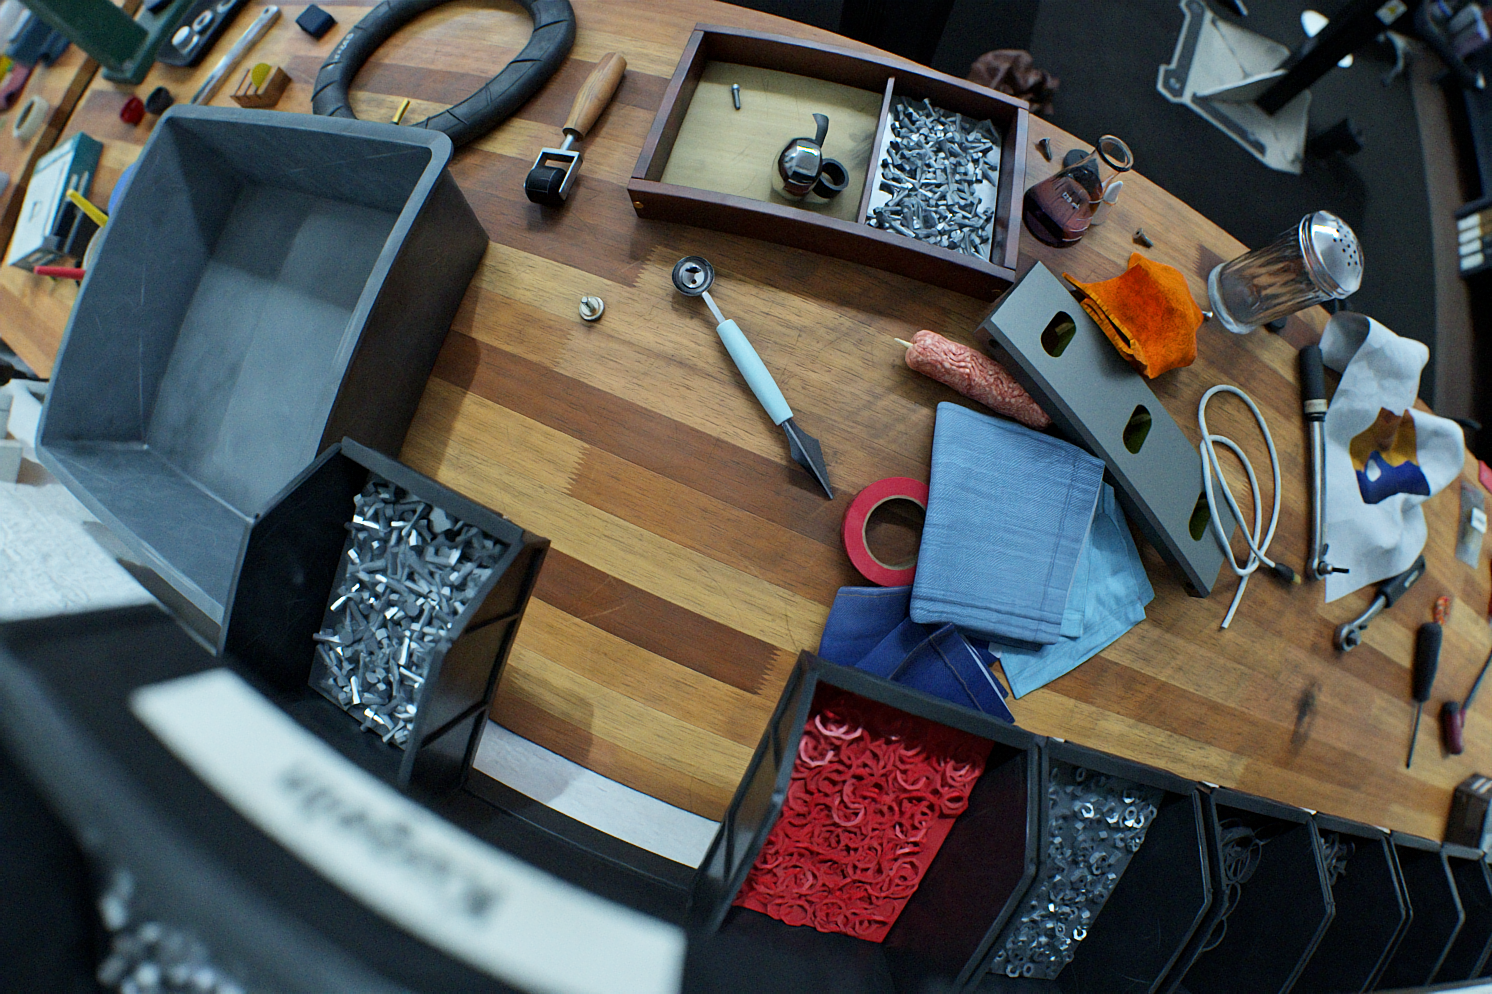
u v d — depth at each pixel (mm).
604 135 422
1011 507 388
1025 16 1325
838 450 408
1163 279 366
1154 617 401
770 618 402
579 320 413
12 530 252
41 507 314
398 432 391
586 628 401
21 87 443
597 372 411
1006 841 212
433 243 337
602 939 50
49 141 459
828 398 410
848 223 372
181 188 348
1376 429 377
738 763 396
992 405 394
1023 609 382
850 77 406
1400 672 396
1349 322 383
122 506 296
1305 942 185
